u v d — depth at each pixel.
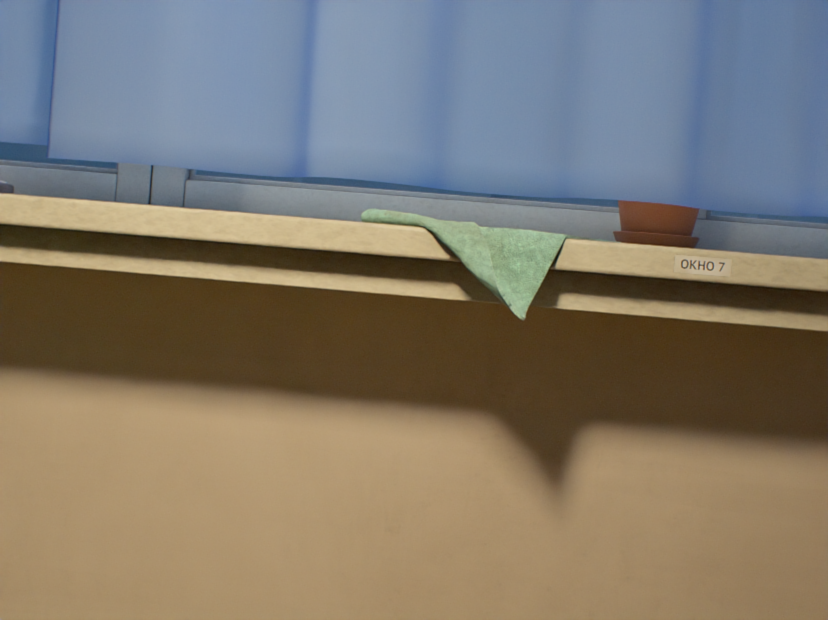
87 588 2.456
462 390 2.384
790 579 2.336
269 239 2.087
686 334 2.345
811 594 2.333
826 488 2.327
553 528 2.373
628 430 2.358
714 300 2.075
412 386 2.393
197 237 2.098
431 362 2.389
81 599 2.458
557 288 2.098
